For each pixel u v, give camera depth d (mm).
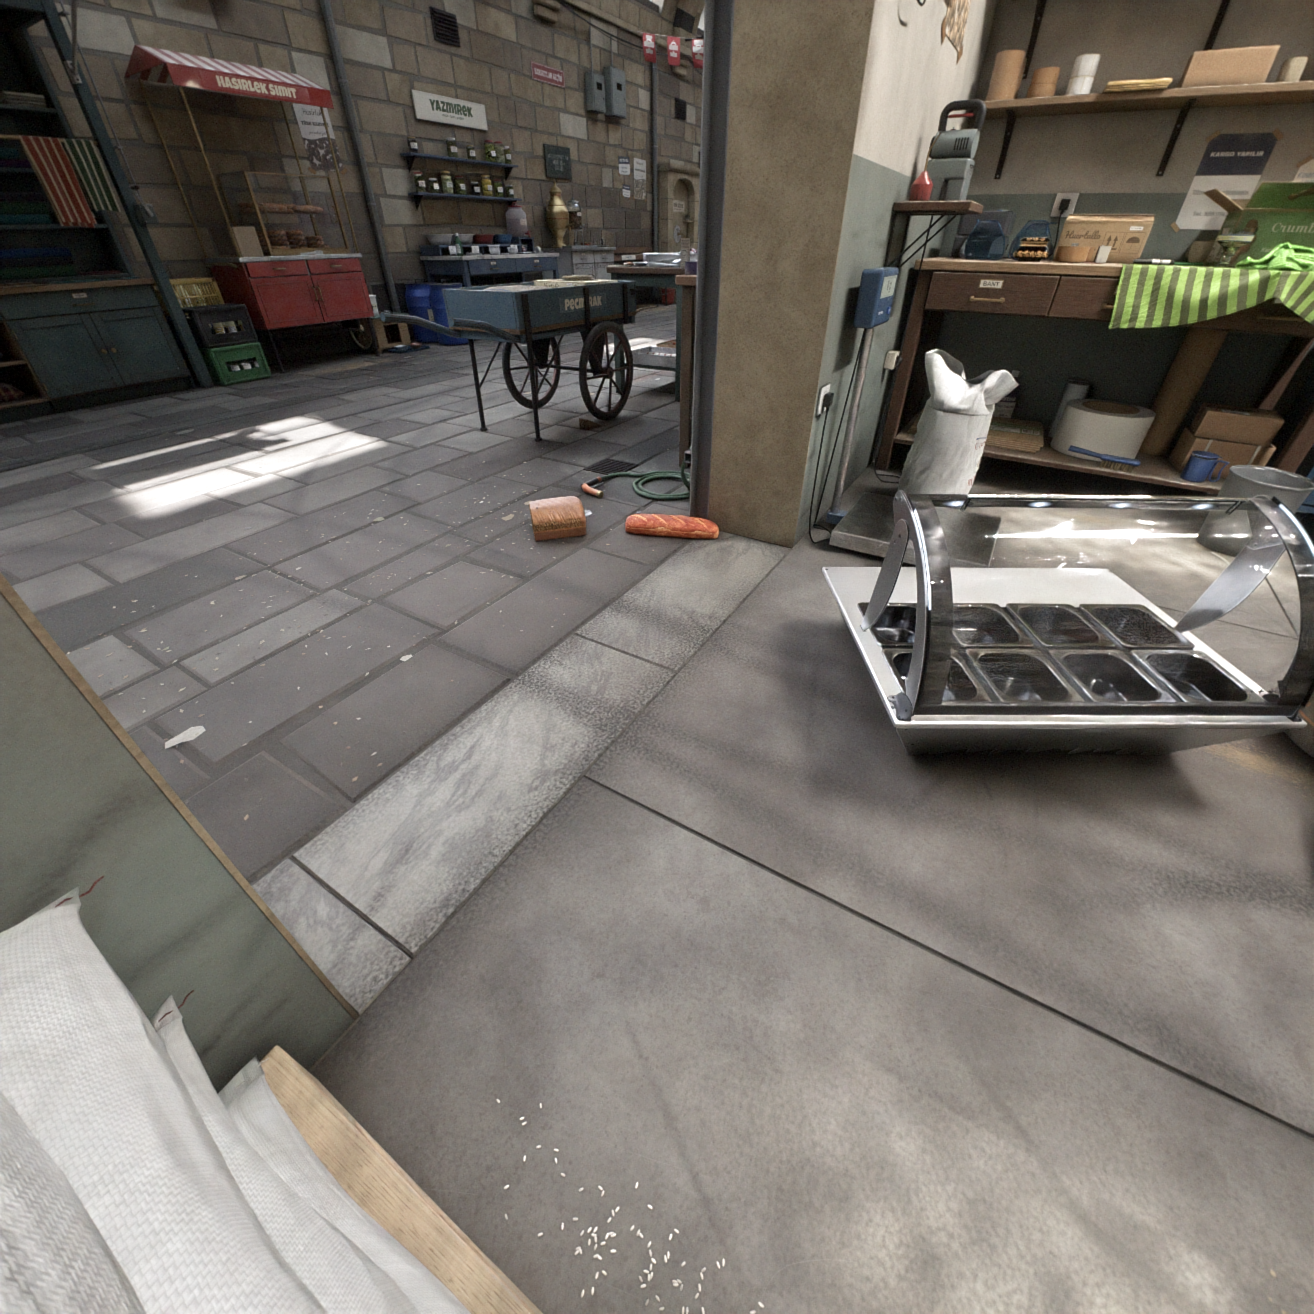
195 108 4207
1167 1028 790
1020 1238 620
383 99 5288
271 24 4411
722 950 887
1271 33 1866
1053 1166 671
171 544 2087
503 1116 715
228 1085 588
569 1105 725
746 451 1937
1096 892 960
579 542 2081
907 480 2257
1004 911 935
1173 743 1114
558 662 1492
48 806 425
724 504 2091
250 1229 241
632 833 1063
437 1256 523
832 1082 745
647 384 4341
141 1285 190
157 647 1553
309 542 2091
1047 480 2617
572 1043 783
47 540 2128
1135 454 2342
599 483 2592
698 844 1044
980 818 1087
